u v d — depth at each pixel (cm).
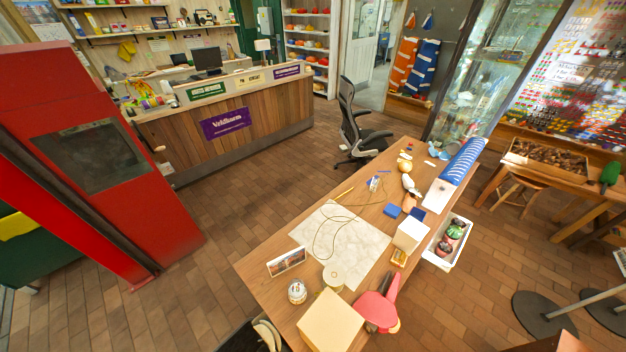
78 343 130.9
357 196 106.9
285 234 89.6
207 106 216.7
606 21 187.3
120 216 126.9
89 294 153.9
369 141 205.0
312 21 414.5
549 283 157.2
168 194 142.2
